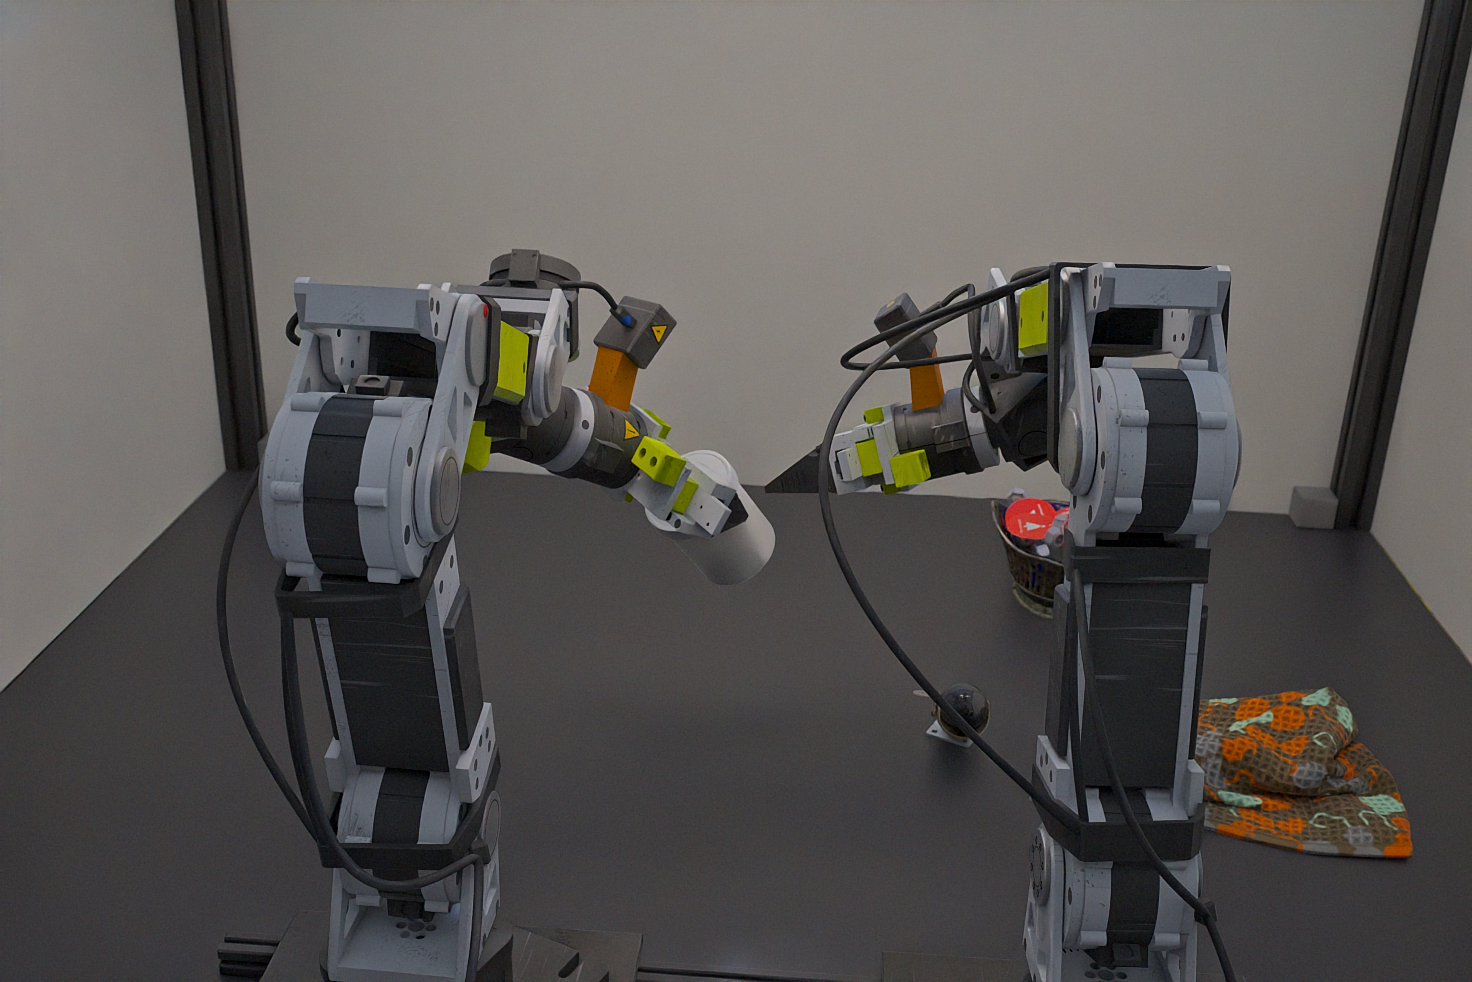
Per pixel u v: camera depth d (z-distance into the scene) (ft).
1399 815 3.814
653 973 3.175
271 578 4.935
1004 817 3.821
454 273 5.530
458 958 2.689
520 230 5.451
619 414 3.473
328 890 3.483
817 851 3.670
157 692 4.263
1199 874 2.641
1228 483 2.441
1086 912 2.576
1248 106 5.106
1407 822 3.792
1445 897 3.573
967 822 3.797
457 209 5.438
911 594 4.956
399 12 5.188
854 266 5.413
